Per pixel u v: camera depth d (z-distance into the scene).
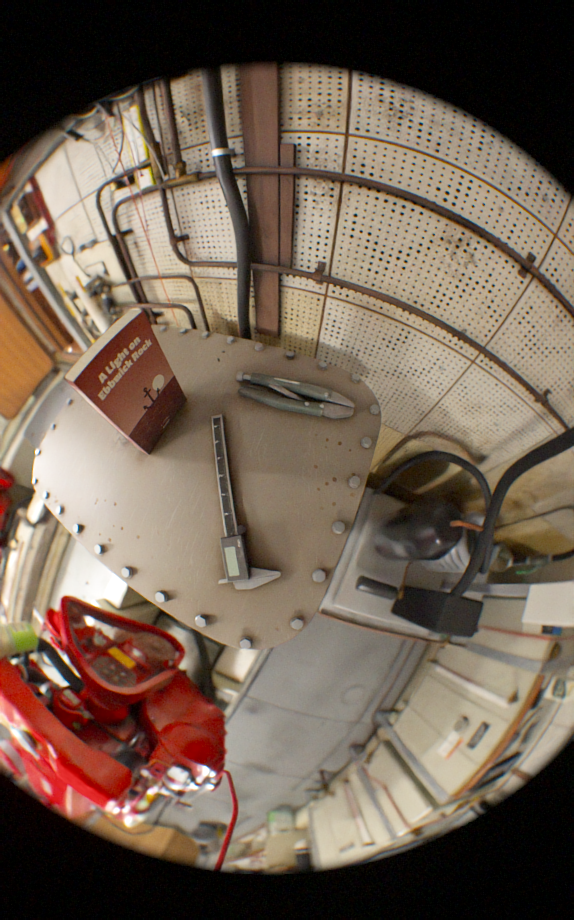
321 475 0.304
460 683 0.474
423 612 0.453
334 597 0.677
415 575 0.655
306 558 0.267
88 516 0.285
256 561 0.267
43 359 0.927
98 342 0.174
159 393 0.283
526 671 0.218
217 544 0.275
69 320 0.613
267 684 0.922
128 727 0.281
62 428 0.347
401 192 0.106
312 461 0.311
